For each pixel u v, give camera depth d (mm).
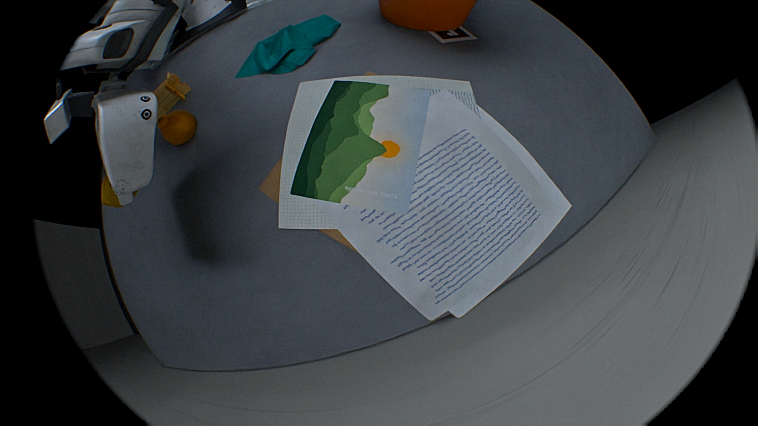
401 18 310
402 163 271
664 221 180
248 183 264
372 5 357
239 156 271
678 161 259
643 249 180
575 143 309
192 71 302
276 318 230
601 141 318
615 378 52
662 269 118
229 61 308
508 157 287
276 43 294
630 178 446
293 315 234
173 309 208
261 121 283
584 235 359
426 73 314
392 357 261
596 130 322
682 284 71
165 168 258
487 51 338
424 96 296
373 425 110
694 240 91
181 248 236
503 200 273
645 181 350
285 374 252
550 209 280
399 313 244
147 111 70
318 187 261
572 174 296
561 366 111
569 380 86
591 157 307
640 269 154
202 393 137
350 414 134
